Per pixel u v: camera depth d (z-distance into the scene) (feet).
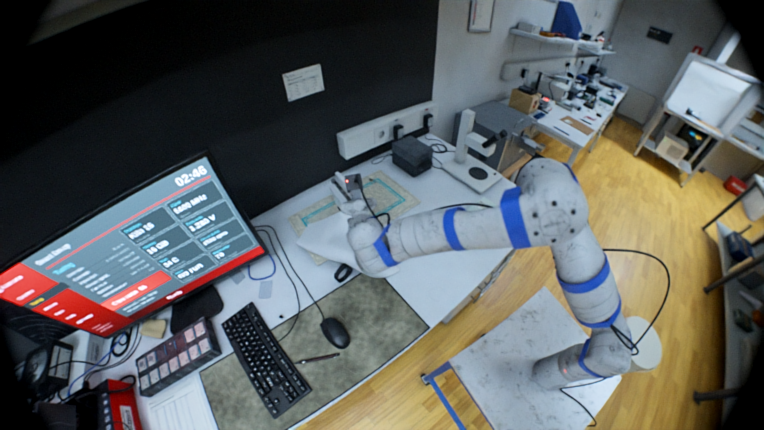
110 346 1.860
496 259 2.755
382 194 3.515
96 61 1.133
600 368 1.127
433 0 2.820
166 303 2.029
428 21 3.030
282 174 3.208
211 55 1.781
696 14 5.857
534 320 2.268
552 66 6.280
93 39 1.034
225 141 2.411
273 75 2.323
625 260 5.147
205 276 2.180
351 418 3.417
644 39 8.552
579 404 1.615
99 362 1.583
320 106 2.954
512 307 4.676
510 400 1.764
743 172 6.809
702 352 3.114
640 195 6.943
